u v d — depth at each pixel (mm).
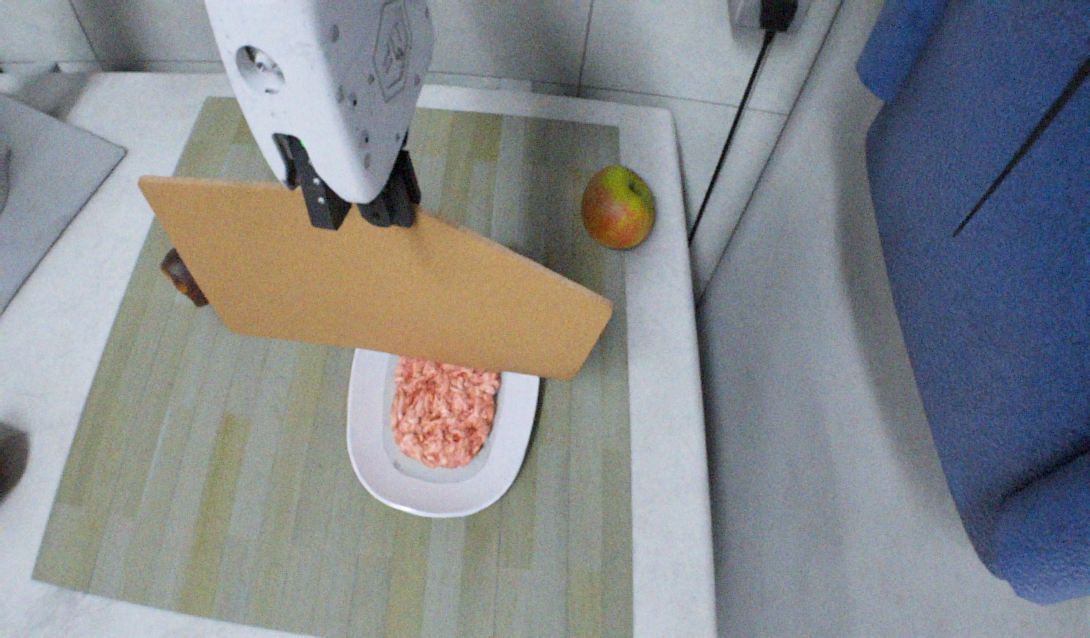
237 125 685
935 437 390
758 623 837
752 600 868
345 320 478
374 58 233
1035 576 278
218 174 649
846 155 700
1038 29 297
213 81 721
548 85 858
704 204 931
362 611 457
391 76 255
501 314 399
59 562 445
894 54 451
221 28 195
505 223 644
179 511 478
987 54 344
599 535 500
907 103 448
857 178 673
